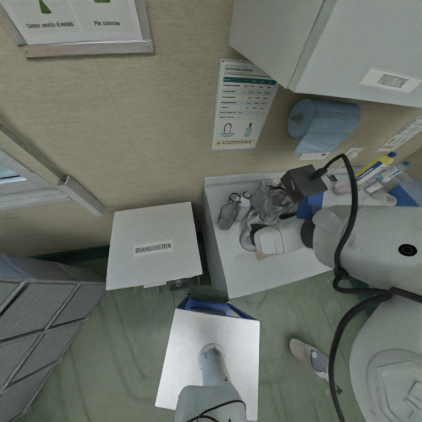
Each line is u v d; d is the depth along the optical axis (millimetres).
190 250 660
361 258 99
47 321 769
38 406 830
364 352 70
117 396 908
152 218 726
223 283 653
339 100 490
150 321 1167
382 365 59
